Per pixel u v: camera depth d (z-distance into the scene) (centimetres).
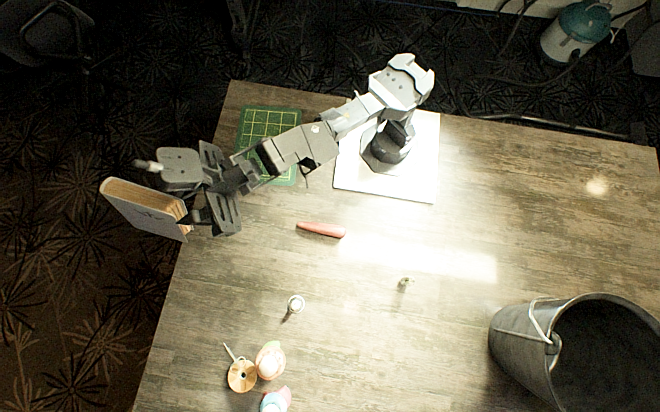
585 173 95.9
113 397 145.8
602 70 215.1
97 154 181.0
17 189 172.9
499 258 86.9
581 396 67.6
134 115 189.5
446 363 78.4
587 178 95.4
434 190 90.8
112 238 167.3
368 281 83.6
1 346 150.0
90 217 170.1
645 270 87.7
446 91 204.4
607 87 211.0
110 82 183.4
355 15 220.0
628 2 208.9
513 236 89.0
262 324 79.3
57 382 146.6
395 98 49.5
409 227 88.4
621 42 223.3
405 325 80.7
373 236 87.2
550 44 199.5
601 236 90.1
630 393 61.7
